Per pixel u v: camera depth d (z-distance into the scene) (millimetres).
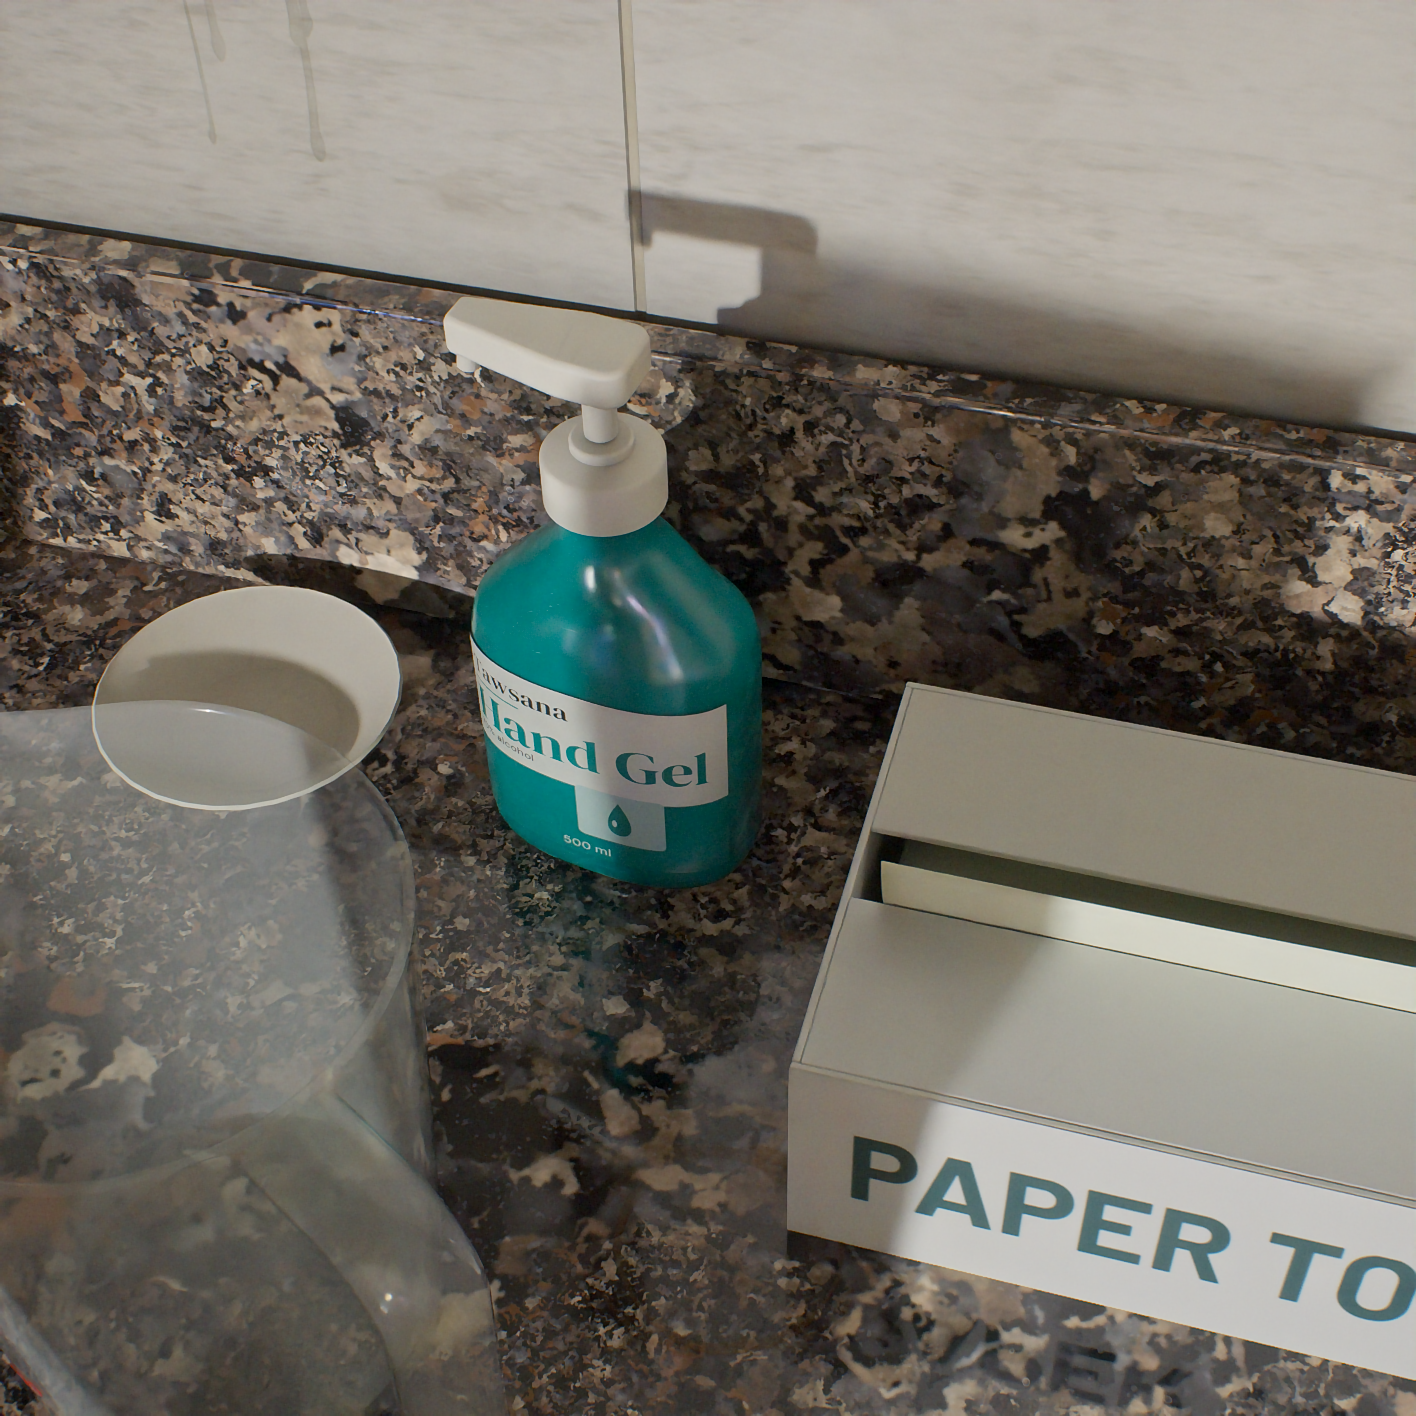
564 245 596
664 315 604
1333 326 548
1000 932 519
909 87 533
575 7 543
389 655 655
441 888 621
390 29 563
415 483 653
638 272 597
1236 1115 484
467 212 598
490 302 525
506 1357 523
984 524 603
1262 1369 517
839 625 646
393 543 674
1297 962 493
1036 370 583
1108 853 535
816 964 600
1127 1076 491
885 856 585
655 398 603
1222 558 588
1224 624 605
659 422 609
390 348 617
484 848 631
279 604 674
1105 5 504
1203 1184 482
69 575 712
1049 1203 504
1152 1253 507
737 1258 540
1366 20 490
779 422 597
